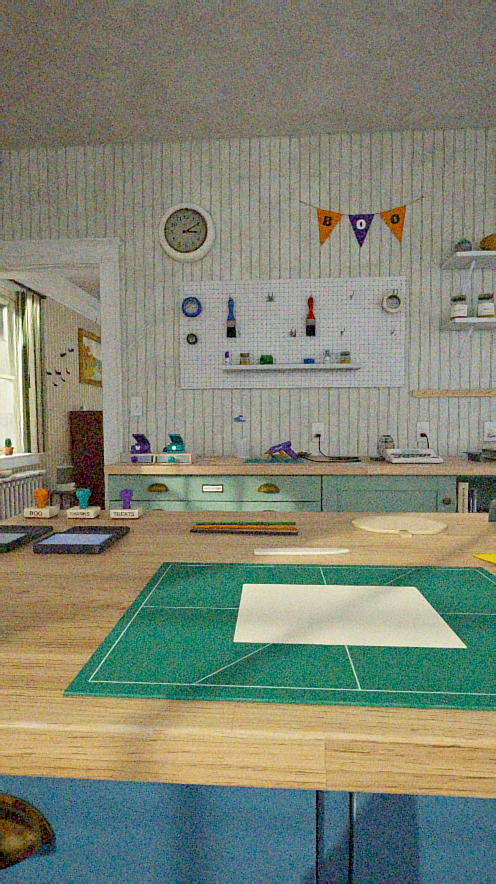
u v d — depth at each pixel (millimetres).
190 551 679
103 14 1700
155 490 2005
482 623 428
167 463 2063
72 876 332
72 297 5119
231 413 2534
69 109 2216
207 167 2461
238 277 2485
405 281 2408
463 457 2354
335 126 2355
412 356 2450
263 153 2438
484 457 2347
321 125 2346
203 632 413
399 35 1800
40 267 2574
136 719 297
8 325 4130
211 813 322
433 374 2448
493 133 2357
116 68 1960
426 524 823
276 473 1953
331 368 2397
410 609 459
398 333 2426
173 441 2158
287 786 284
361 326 2436
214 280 2494
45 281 4510
